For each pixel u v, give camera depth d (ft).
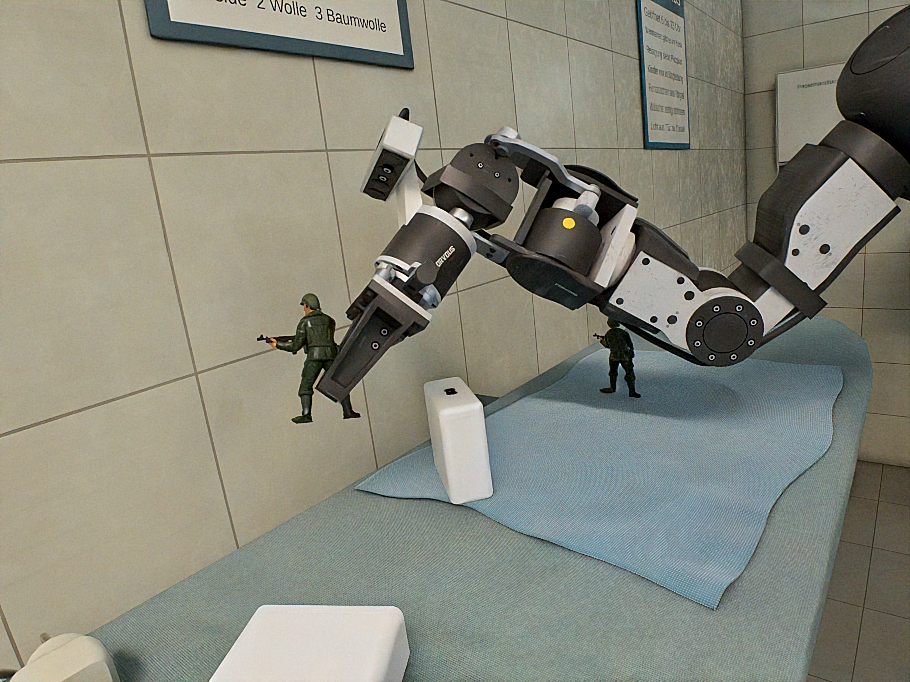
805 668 0.897
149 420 1.666
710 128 5.789
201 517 1.809
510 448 1.759
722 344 1.421
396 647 0.899
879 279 6.469
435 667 0.953
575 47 3.507
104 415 1.567
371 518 1.454
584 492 1.453
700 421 1.783
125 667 1.016
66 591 1.506
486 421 1.988
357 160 2.222
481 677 0.921
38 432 1.440
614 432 1.782
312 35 1.995
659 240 1.378
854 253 1.328
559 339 3.552
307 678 0.815
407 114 1.495
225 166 1.802
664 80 4.646
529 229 1.489
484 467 1.441
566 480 1.524
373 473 1.704
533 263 1.402
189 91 1.694
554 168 1.394
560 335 3.559
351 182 2.207
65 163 1.451
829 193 1.283
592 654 0.940
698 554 1.154
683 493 1.387
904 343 6.467
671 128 4.823
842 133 1.294
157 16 1.583
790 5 6.304
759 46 6.610
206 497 1.819
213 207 1.781
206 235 1.769
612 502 1.390
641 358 2.484
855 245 1.319
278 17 1.885
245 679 0.823
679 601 1.035
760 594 1.023
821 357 2.228
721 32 5.975
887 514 5.910
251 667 0.846
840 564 5.274
